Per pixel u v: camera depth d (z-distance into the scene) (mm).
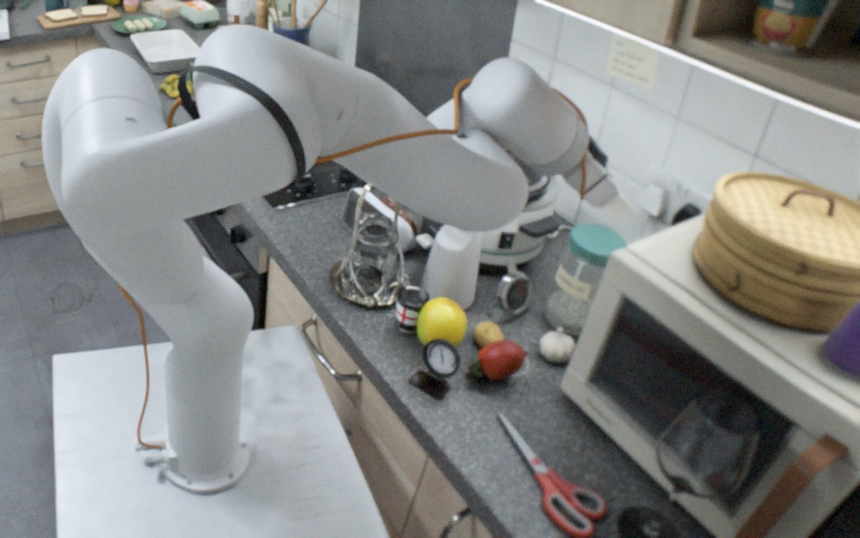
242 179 487
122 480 864
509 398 910
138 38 2261
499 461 816
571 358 872
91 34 2553
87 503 831
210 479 851
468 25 1501
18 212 2829
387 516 1088
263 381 1018
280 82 484
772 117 862
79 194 484
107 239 607
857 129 758
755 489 616
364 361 1016
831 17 756
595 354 826
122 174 475
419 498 981
